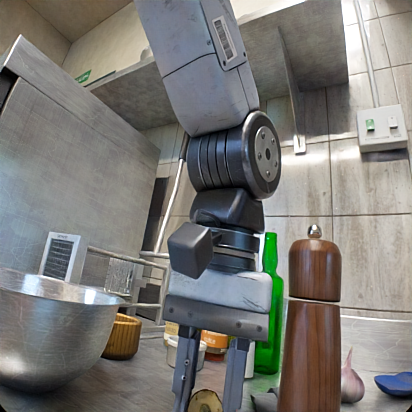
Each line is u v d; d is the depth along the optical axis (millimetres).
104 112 735
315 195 695
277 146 268
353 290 567
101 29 2087
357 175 653
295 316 198
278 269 677
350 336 514
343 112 734
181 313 217
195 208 250
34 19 2084
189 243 157
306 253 207
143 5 214
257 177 230
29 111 546
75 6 2036
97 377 283
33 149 551
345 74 721
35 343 179
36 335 180
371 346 486
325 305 190
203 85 215
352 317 526
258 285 213
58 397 210
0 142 489
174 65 223
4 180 492
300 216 698
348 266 591
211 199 243
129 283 596
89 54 2007
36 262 538
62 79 622
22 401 177
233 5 1214
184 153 887
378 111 633
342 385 301
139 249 819
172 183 995
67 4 2023
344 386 298
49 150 585
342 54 663
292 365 184
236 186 237
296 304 201
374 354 477
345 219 633
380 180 618
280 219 723
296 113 740
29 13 2041
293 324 197
